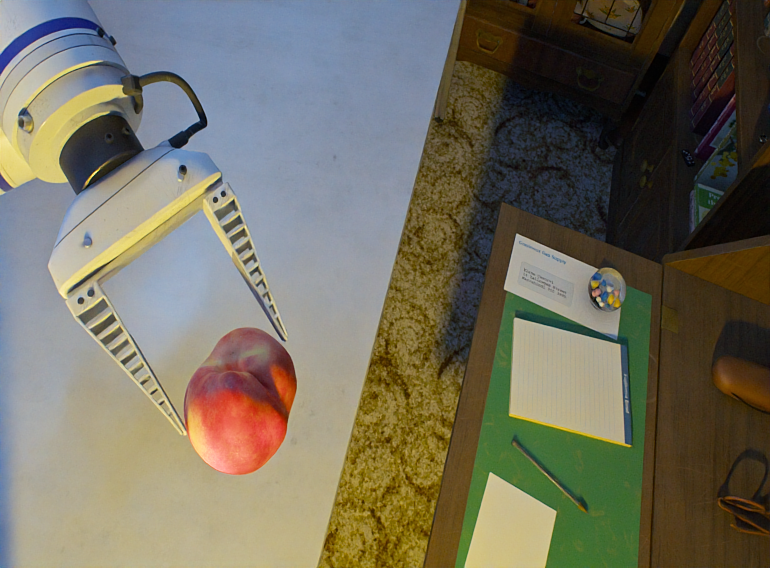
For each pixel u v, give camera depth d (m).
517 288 0.987
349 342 0.765
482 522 0.809
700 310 1.001
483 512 0.816
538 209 2.043
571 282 1.002
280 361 0.417
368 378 1.703
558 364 0.921
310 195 0.867
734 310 1.007
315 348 0.757
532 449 0.864
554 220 2.027
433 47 1.038
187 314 0.762
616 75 1.959
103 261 0.391
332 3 1.067
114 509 0.648
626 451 0.875
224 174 0.870
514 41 2.007
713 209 1.244
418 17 1.071
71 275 0.378
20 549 0.622
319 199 0.865
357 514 1.529
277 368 0.412
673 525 0.832
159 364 0.728
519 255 1.018
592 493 0.842
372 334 0.773
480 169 2.102
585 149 2.192
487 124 2.205
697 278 1.031
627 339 0.962
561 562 0.796
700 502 0.850
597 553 0.805
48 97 0.373
